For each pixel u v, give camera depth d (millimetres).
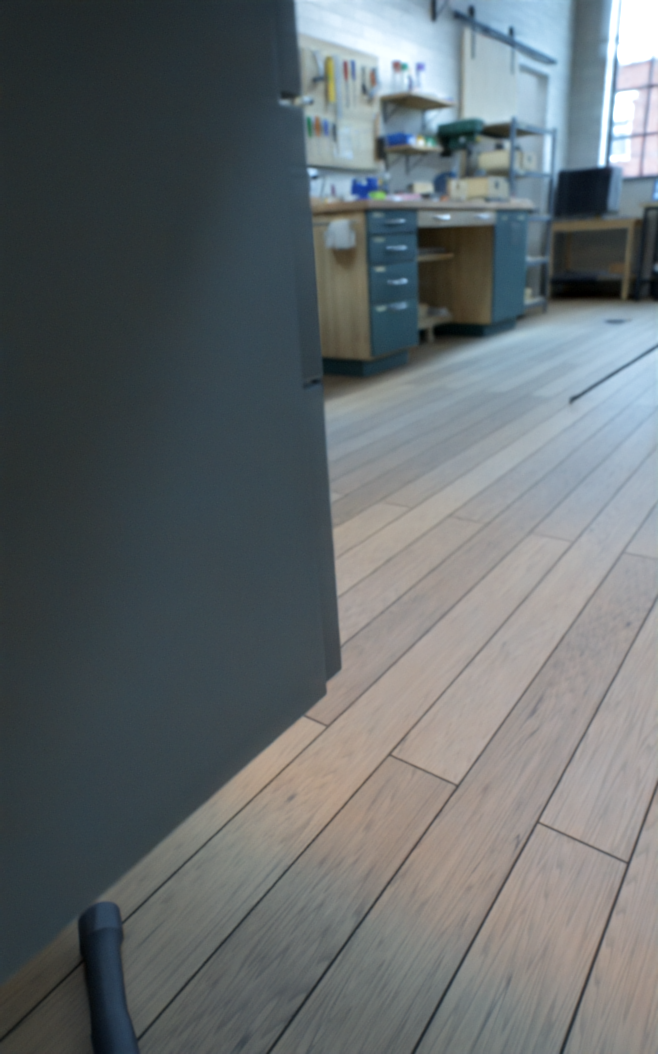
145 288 228
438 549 1608
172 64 220
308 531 331
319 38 3689
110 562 237
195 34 225
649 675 1113
